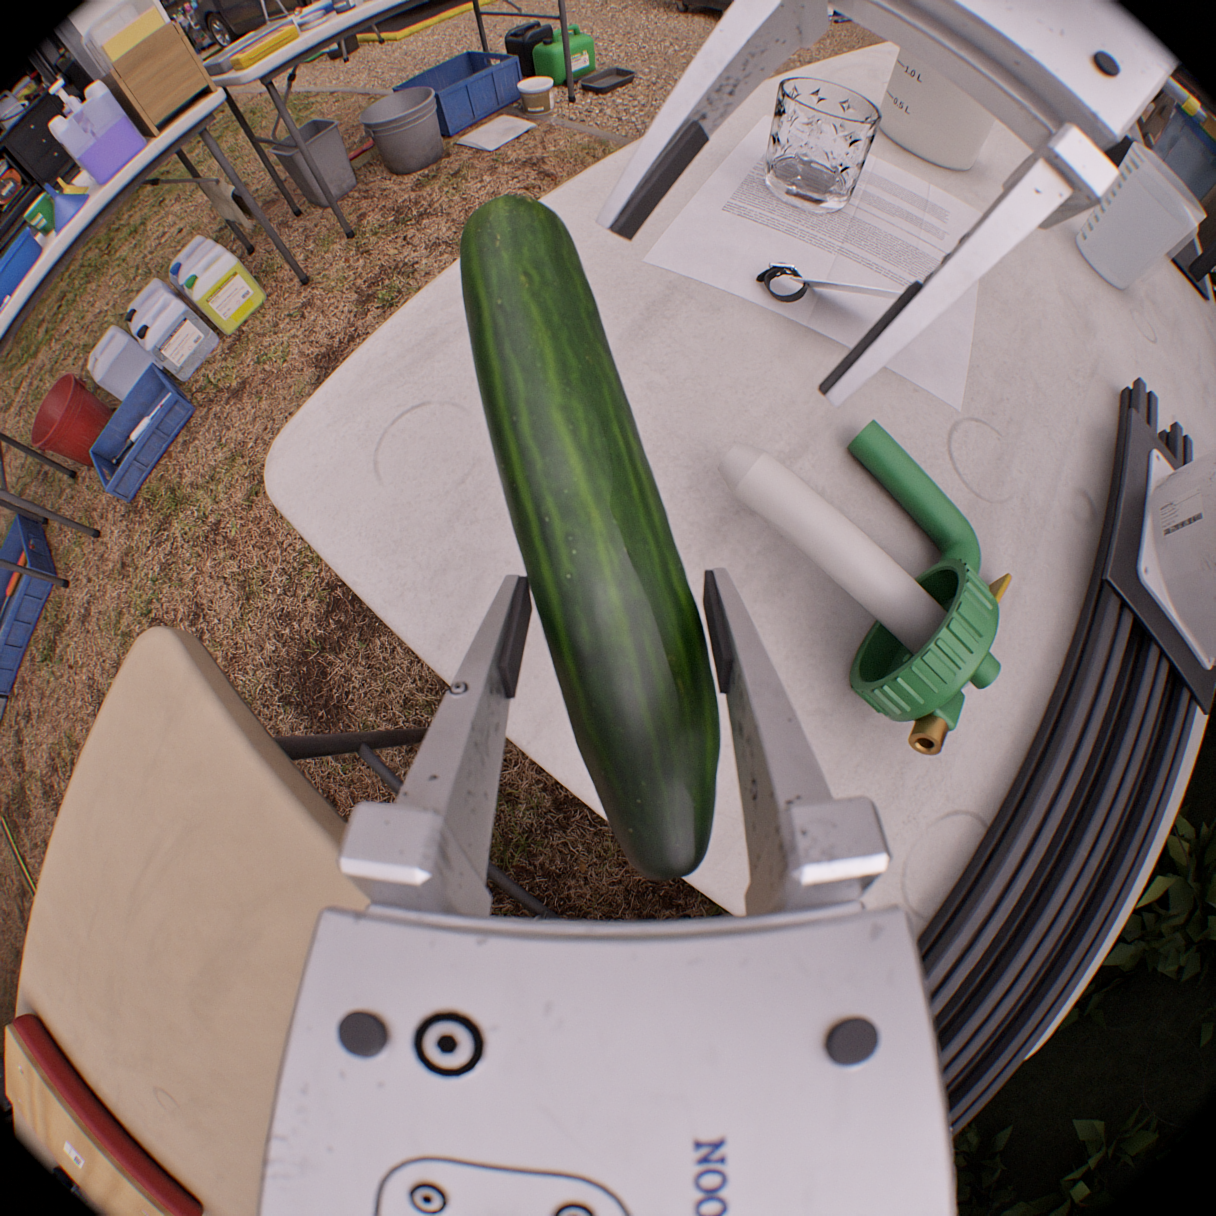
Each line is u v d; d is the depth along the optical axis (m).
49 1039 0.197
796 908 0.062
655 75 1.470
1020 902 0.222
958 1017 0.201
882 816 0.247
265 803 0.263
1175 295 0.324
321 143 1.106
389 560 0.288
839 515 0.225
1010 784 0.244
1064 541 0.270
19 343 1.514
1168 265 0.337
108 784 0.268
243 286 1.161
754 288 0.315
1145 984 0.237
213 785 0.266
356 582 0.287
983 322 0.307
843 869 0.056
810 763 0.074
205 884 0.253
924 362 0.299
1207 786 0.316
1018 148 0.375
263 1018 0.232
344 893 0.252
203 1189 0.174
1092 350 0.302
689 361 0.304
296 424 0.312
